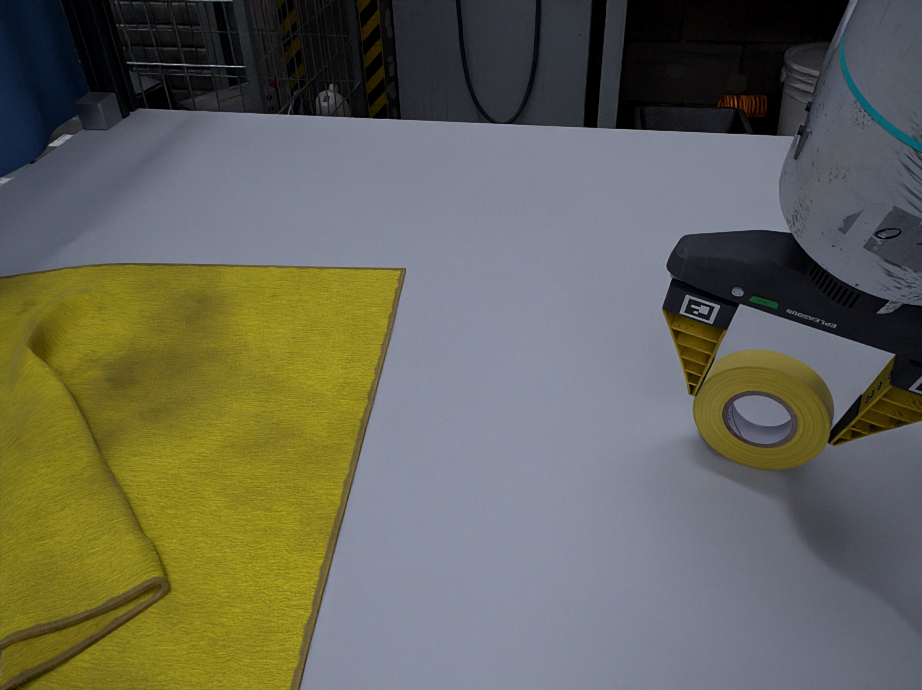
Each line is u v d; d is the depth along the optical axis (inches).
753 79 99.10
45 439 20.99
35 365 22.98
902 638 16.50
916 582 17.57
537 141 37.37
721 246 15.04
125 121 40.98
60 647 16.59
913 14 8.90
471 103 89.60
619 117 99.41
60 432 21.16
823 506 19.36
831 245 11.75
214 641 16.78
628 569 18.07
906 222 10.55
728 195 32.45
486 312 26.34
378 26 95.63
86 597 17.43
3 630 16.64
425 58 87.52
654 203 32.09
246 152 37.37
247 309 26.67
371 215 32.01
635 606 17.30
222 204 33.18
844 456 20.66
